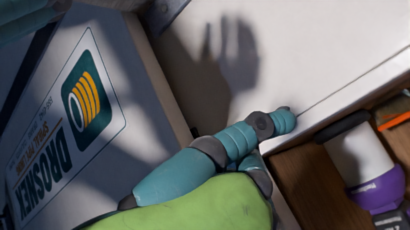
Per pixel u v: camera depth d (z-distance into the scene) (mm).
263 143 410
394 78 308
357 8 321
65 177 693
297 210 470
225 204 127
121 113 527
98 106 575
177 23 498
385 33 305
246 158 167
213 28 451
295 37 370
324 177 592
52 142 727
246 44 416
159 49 531
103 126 568
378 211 469
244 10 414
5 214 1036
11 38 139
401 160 616
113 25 528
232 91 436
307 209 491
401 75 313
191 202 124
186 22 485
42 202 801
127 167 528
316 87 357
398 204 455
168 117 455
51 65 705
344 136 479
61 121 686
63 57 661
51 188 752
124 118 522
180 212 120
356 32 324
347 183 490
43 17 147
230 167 196
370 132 479
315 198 526
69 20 634
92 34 574
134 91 500
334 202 566
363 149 466
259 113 170
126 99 516
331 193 577
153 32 520
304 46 363
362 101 380
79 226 116
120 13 513
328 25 343
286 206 431
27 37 797
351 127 472
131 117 510
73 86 637
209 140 151
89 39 583
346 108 364
